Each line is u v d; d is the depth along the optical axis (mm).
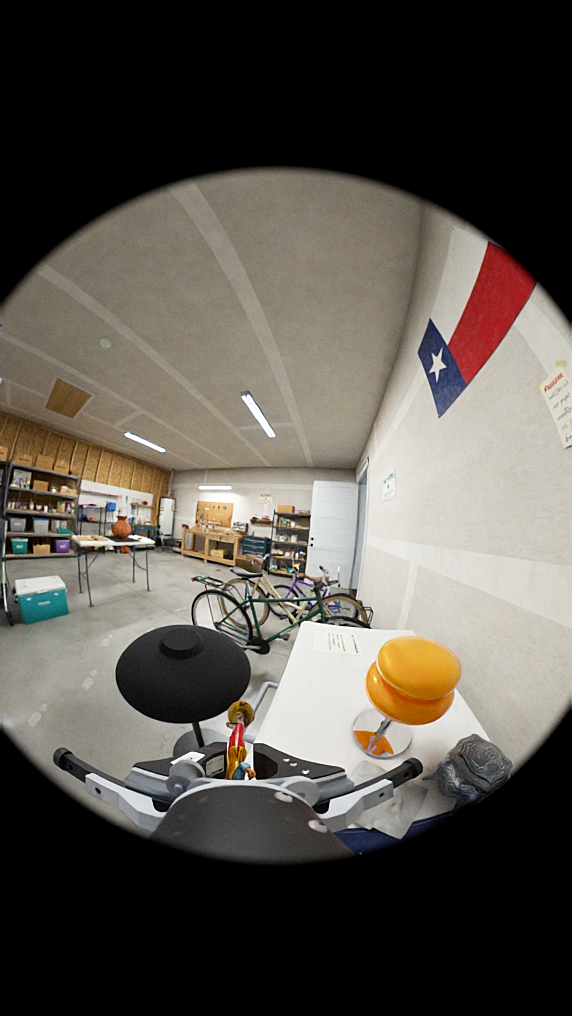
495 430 324
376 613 1583
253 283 633
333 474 4613
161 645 405
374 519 2259
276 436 3215
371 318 798
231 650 515
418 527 1007
